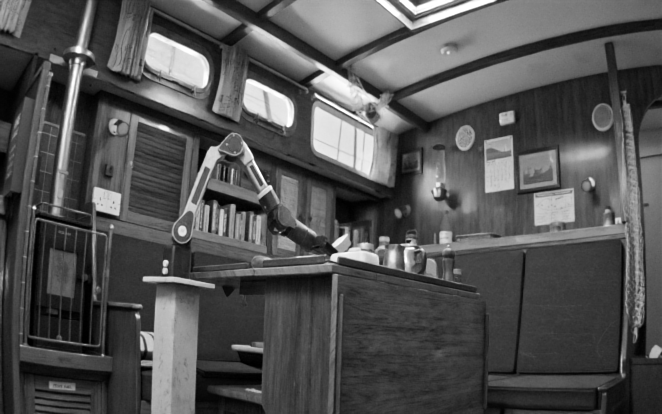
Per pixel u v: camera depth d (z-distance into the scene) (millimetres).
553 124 3120
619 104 2506
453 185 3554
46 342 1633
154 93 2377
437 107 3561
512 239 2865
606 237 2500
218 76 2695
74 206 2203
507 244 2881
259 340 2792
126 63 2194
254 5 2481
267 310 1463
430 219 3638
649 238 3522
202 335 2514
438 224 3588
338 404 1198
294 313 1390
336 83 3225
